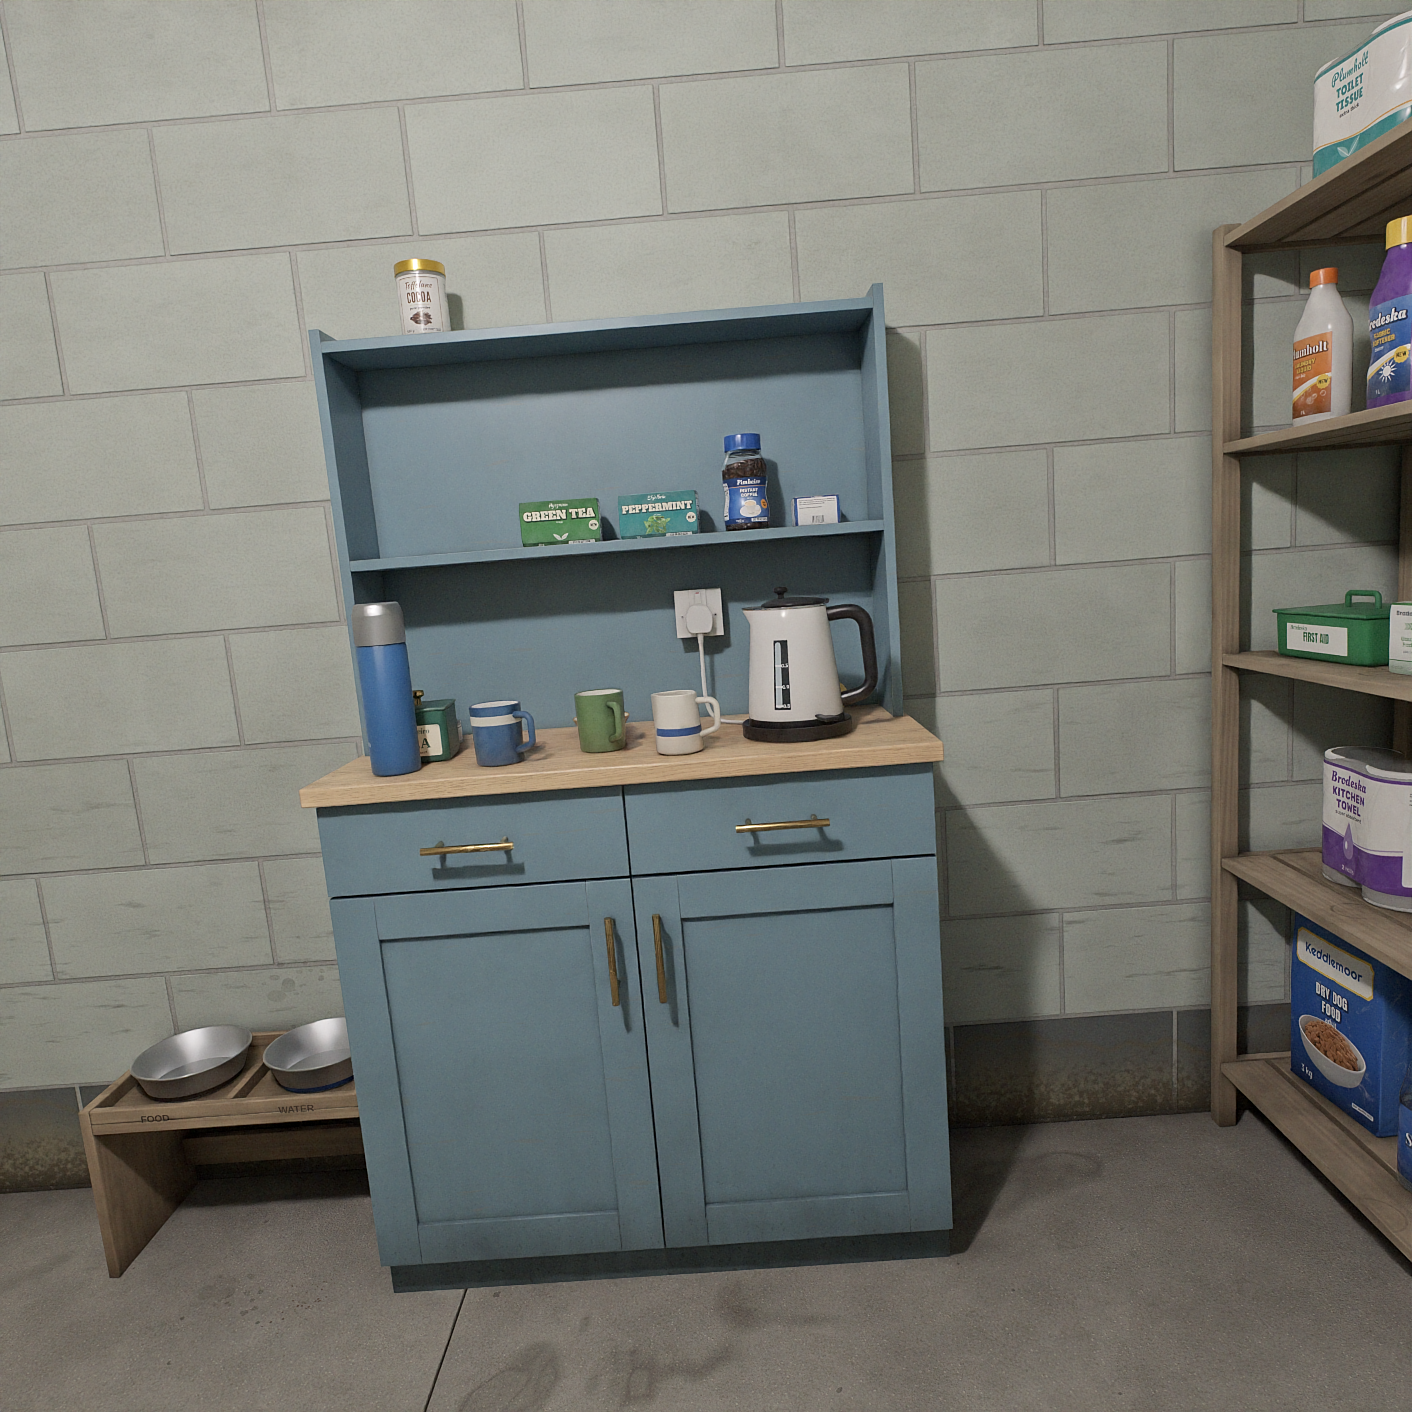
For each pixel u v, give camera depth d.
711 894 1.501
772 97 1.698
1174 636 1.841
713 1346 1.489
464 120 1.706
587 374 1.757
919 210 1.725
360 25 1.684
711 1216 1.585
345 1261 1.741
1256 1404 1.320
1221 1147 1.869
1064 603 1.829
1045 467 1.792
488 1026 1.544
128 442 1.793
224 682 1.860
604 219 1.730
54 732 1.877
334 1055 1.876
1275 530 1.807
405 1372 1.485
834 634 1.826
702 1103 1.563
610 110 1.702
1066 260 1.737
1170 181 1.716
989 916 1.927
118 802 1.897
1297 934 1.804
